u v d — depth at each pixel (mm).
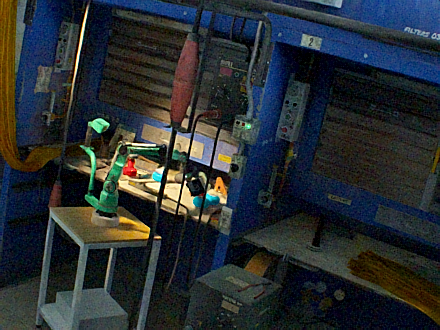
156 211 2187
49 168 3799
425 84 2521
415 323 3462
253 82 2680
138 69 3682
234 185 2783
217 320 2307
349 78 3052
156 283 4318
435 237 2898
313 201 3198
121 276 4300
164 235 4274
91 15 3665
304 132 3184
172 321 3844
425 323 3433
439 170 2867
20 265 3822
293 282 3825
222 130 3447
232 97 2902
